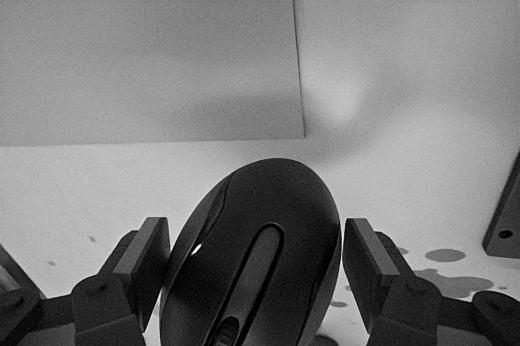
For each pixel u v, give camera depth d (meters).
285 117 0.157
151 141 0.180
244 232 0.119
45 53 0.163
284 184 0.129
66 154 0.200
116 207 0.218
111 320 0.082
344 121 0.153
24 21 0.155
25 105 0.183
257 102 0.155
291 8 0.130
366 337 0.244
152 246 0.116
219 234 0.121
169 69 0.155
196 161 0.183
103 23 0.148
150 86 0.161
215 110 0.162
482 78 0.132
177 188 0.198
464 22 0.123
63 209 0.230
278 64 0.143
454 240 0.179
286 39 0.137
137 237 0.118
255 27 0.137
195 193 0.197
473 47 0.127
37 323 0.088
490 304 0.087
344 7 0.128
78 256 0.258
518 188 0.148
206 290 0.116
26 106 0.183
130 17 0.145
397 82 0.139
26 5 0.151
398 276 0.098
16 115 0.189
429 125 0.147
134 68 0.158
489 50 0.126
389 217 0.179
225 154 0.177
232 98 0.156
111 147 0.190
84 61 0.161
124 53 0.154
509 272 0.184
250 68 0.147
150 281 0.114
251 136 0.166
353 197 0.176
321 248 0.125
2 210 0.244
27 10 0.152
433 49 0.130
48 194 0.224
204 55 0.148
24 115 0.187
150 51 0.151
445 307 0.094
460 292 0.199
